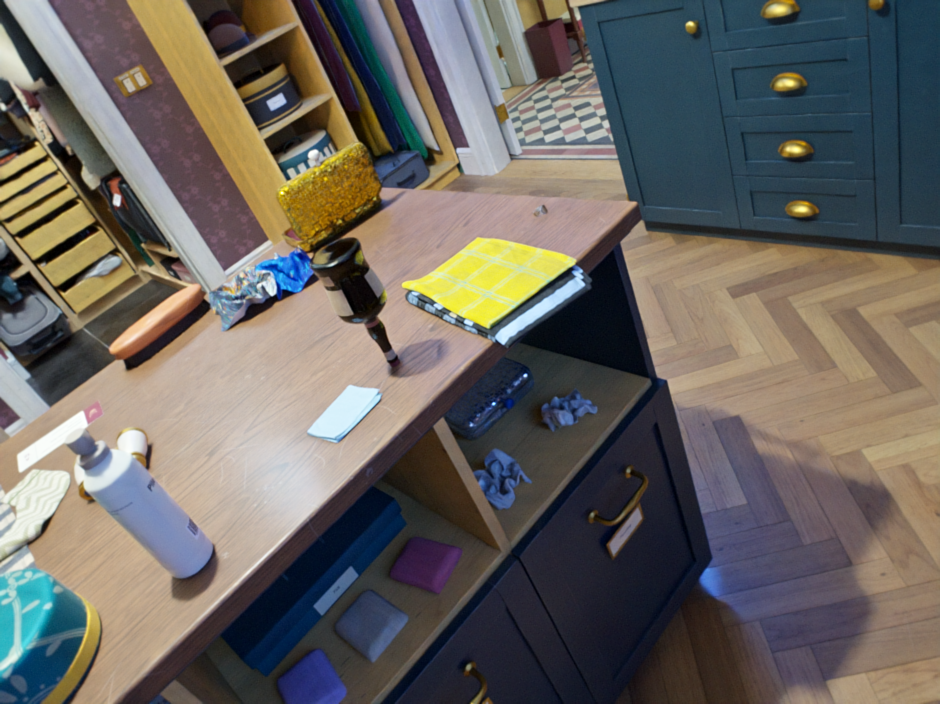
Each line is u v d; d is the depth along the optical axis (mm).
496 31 4639
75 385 3554
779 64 1820
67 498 868
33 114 3420
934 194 1754
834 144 1856
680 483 1204
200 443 851
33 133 3900
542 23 4627
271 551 649
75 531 800
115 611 662
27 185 3887
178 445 867
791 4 1685
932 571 1261
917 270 1902
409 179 3562
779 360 1835
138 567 703
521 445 1090
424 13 3228
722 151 2107
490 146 3577
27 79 3098
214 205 3485
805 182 1981
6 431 3052
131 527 615
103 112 3037
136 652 608
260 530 678
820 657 1221
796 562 1379
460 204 1140
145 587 674
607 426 1052
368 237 1177
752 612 1334
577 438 1056
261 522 687
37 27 2810
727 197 2204
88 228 4444
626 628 1202
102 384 1113
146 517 615
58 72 2956
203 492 765
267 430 817
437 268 985
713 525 1520
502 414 1152
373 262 1087
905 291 1856
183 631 607
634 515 1117
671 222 2438
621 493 1093
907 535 1334
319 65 3117
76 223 4100
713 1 1824
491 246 933
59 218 4033
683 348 2018
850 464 1507
